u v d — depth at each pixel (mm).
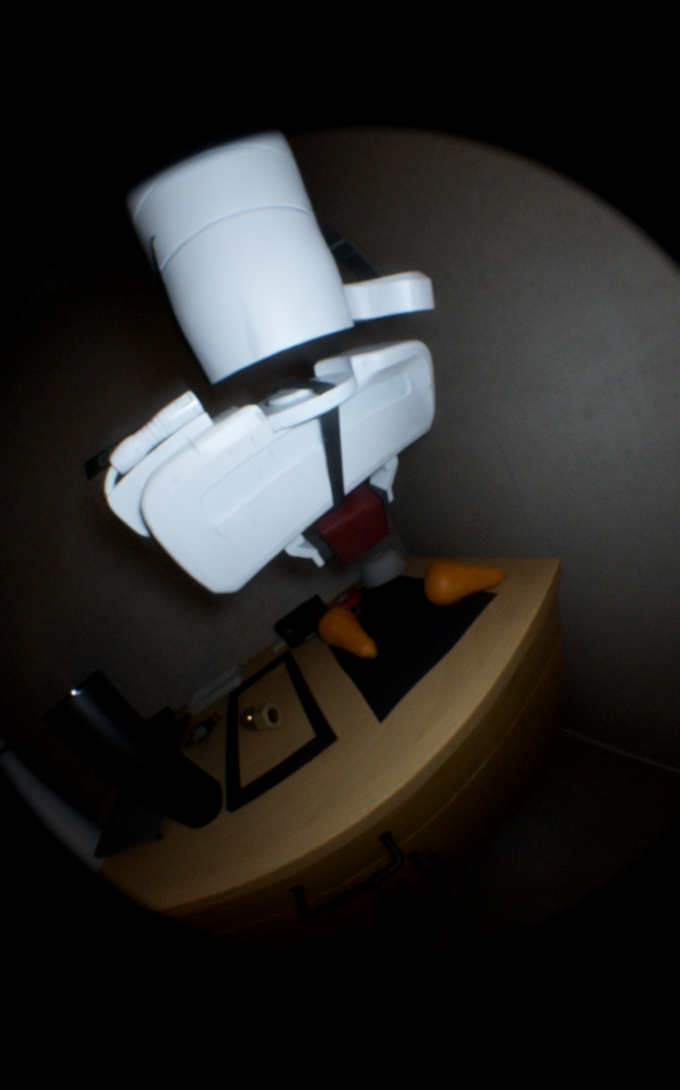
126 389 342
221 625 469
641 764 204
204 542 88
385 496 182
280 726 244
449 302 215
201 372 62
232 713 295
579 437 206
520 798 323
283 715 263
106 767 76
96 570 329
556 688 310
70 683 252
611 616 263
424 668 235
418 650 267
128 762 93
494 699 174
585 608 307
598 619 288
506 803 274
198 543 86
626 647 246
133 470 63
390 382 118
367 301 71
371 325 332
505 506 364
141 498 63
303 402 81
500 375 242
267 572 526
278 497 106
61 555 278
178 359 402
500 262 129
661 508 146
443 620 293
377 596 467
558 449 239
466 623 263
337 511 160
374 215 150
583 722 393
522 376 220
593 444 194
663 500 141
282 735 227
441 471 440
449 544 544
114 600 349
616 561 230
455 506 463
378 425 127
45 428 225
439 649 250
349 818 109
